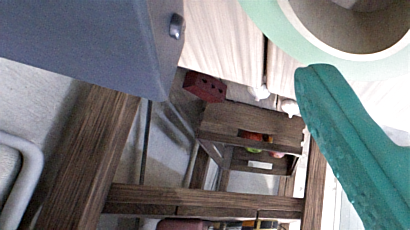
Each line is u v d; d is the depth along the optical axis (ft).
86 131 1.193
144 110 1.915
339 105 0.165
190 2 0.248
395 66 0.257
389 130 6.590
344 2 0.245
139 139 1.910
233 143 2.186
